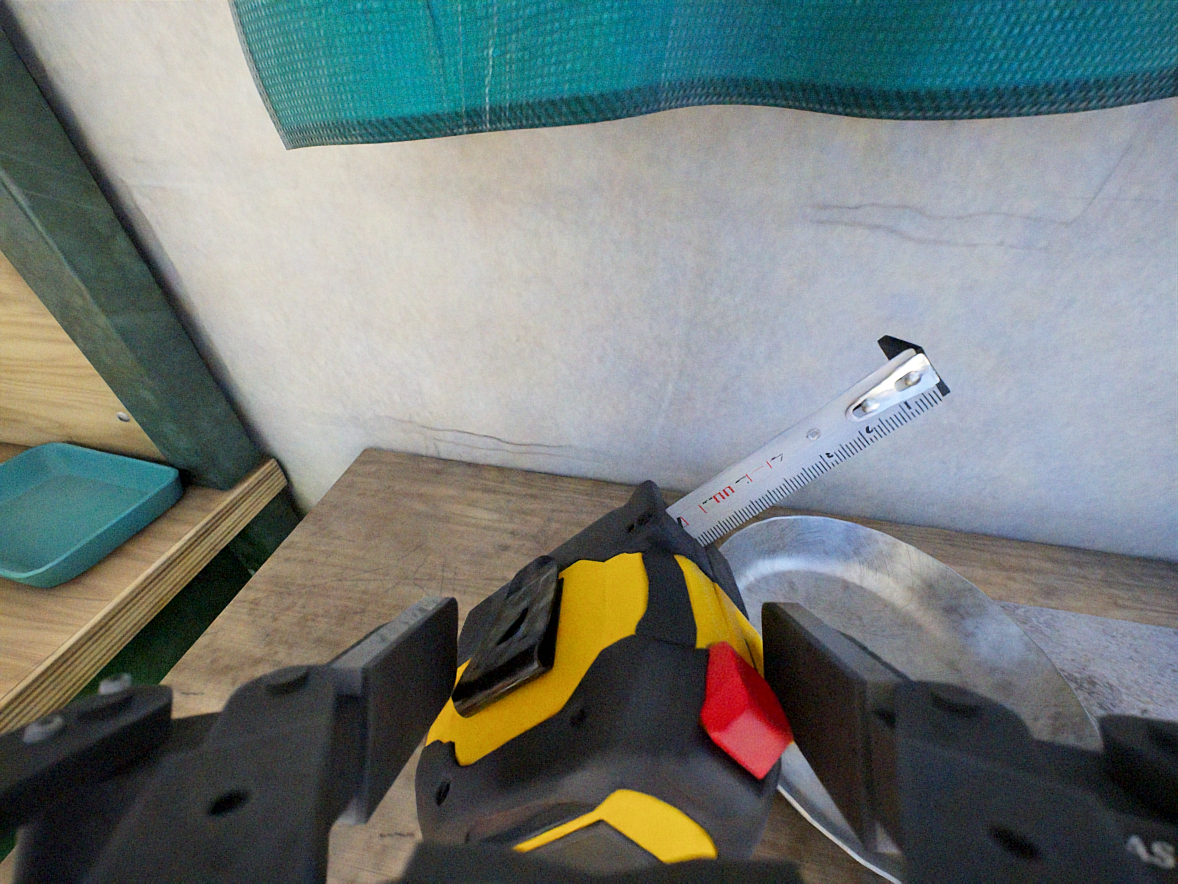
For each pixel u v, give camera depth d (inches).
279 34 4.01
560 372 9.69
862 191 6.72
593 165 7.11
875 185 6.65
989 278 7.16
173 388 10.04
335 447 12.58
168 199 8.73
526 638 3.62
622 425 10.32
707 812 2.76
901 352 3.85
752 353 8.65
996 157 6.23
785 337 8.34
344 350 10.33
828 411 3.91
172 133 7.93
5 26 7.34
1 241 7.88
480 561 9.41
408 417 11.34
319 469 13.34
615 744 2.67
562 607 4.05
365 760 2.51
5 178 7.17
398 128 4.24
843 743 2.50
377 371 10.56
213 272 9.61
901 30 3.35
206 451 11.01
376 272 8.94
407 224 8.22
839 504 10.70
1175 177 6.06
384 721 2.69
